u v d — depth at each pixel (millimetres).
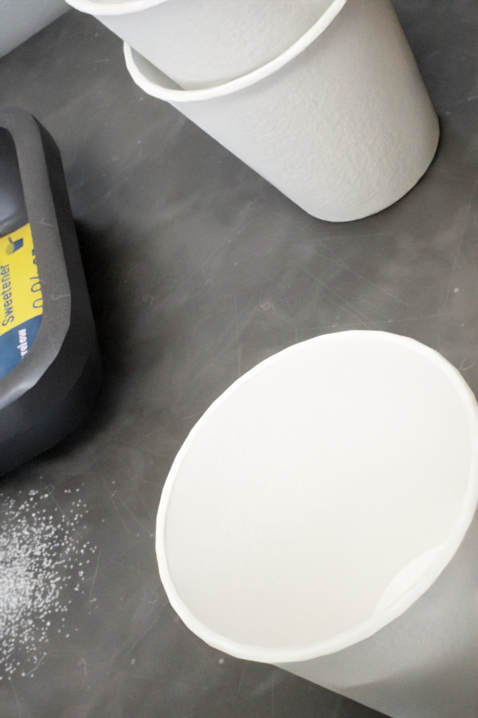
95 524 460
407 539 388
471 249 441
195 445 351
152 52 414
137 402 478
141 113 553
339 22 410
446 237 448
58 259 469
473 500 304
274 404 357
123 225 526
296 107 421
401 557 390
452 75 482
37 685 439
